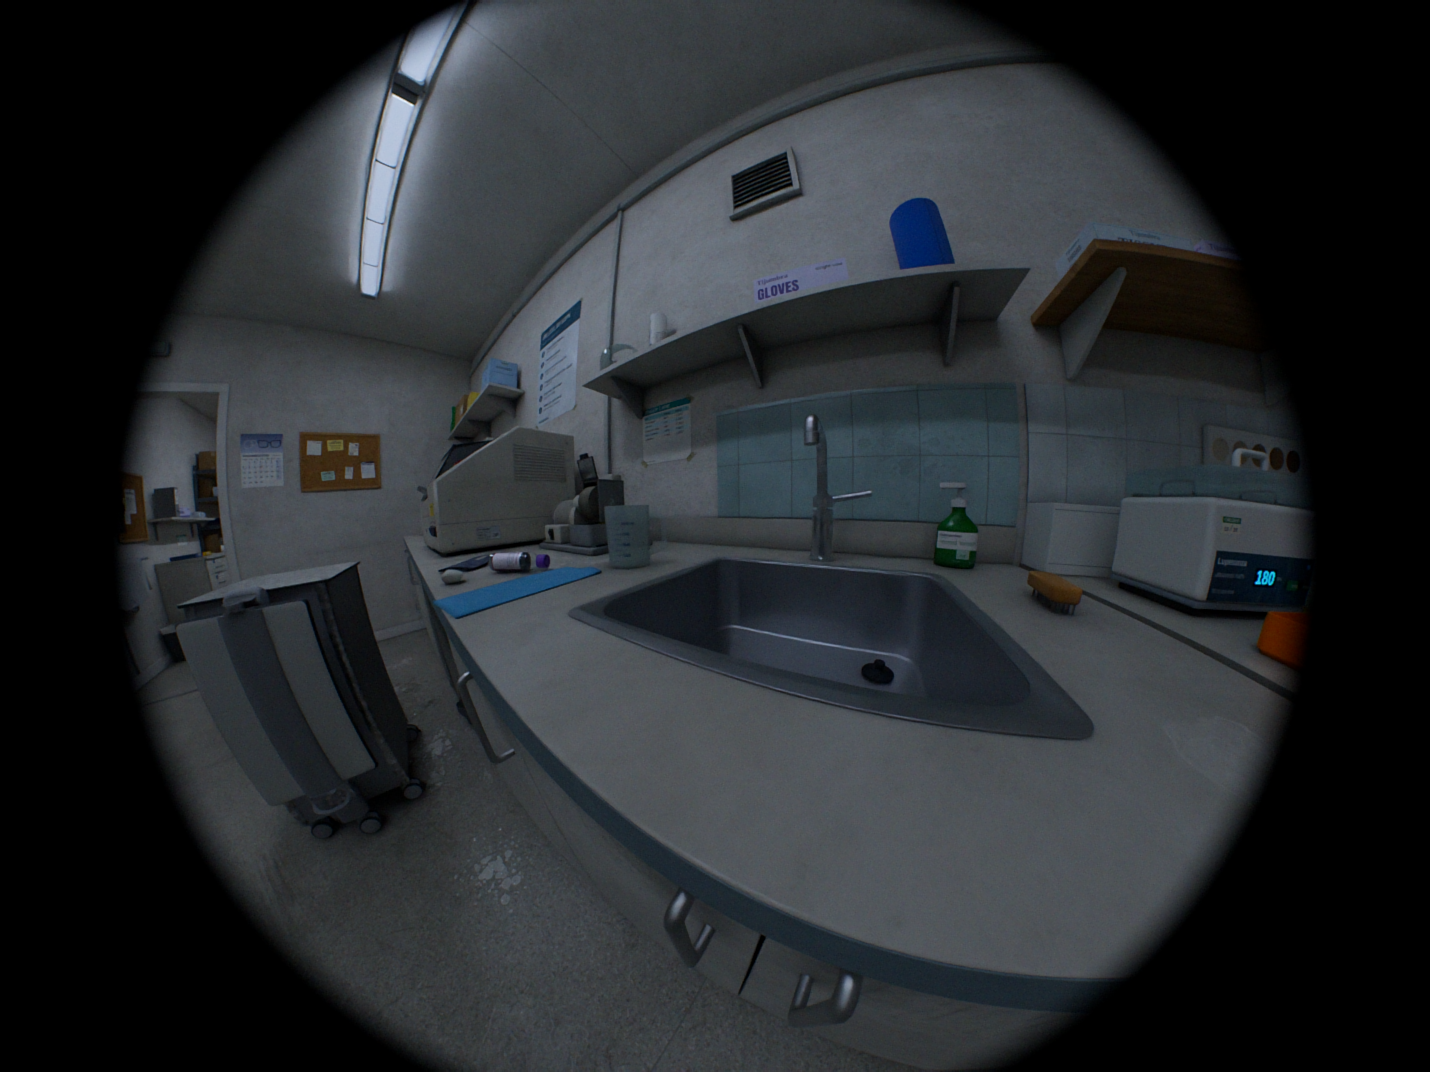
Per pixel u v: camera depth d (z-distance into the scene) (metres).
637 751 0.106
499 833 0.518
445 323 1.360
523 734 0.124
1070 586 0.177
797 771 0.094
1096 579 0.261
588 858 0.273
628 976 0.240
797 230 0.507
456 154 0.369
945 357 0.411
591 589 0.355
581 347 1.004
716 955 0.153
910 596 0.387
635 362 0.665
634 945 0.308
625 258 0.815
